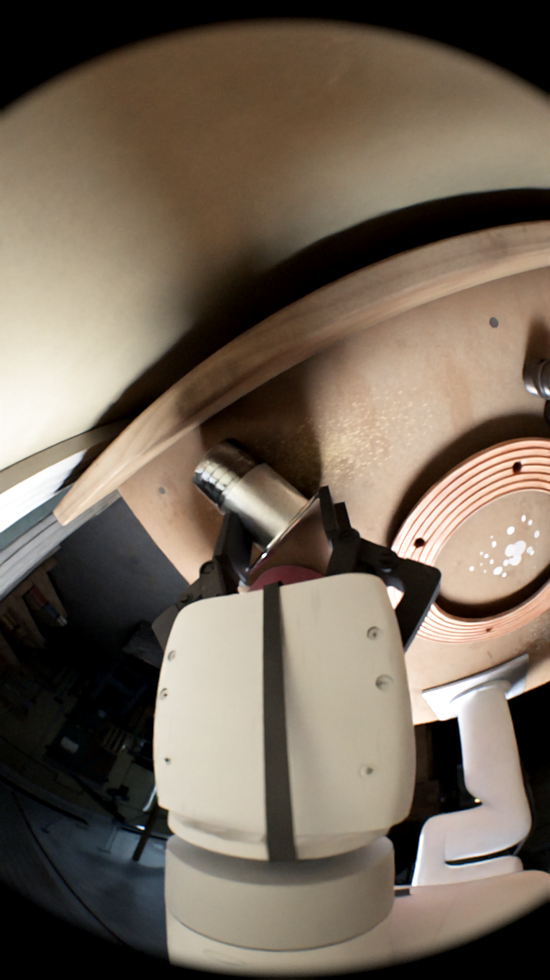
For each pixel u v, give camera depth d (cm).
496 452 16.7
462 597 25.5
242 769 5.4
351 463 21.5
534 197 5.0
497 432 17.7
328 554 25.9
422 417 18.7
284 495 18.5
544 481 16.5
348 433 20.5
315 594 10.4
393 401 18.7
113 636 247.7
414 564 11.4
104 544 170.3
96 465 15.9
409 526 21.0
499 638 27.7
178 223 5.0
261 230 7.3
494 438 17.9
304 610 9.8
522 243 5.8
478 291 13.2
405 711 6.1
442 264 7.7
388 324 16.2
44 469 13.9
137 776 365.0
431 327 15.5
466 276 8.6
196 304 11.2
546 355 13.6
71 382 10.1
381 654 7.6
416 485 21.2
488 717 27.0
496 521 20.9
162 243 5.6
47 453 14.4
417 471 20.7
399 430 19.5
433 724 228.1
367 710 6.2
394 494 21.9
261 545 18.7
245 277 10.9
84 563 190.4
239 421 21.7
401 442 19.9
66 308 5.5
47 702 316.3
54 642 375.9
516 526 20.7
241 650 9.1
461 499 19.0
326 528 14.1
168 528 28.5
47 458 14.3
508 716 25.8
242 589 30.5
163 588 176.3
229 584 15.3
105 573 187.8
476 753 23.2
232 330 18.2
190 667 9.0
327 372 18.7
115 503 149.1
